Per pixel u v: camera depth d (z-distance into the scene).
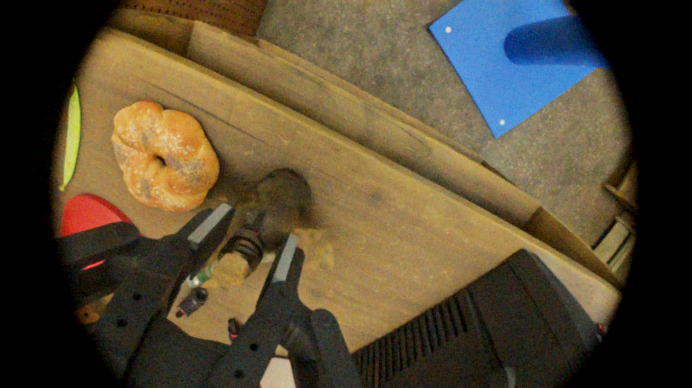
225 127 0.189
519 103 0.954
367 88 0.998
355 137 0.584
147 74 0.176
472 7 0.834
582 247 0.461
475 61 0.910
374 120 0.564
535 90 0.926
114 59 0.171
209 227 0.111
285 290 0.099
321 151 0.191
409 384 0.201
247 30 0.870
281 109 0.186
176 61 0.172
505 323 0.176
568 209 1.132
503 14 0.830
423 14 0.871
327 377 0.078
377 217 0.210
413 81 0.973
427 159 0.591
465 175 0.599
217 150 0.197
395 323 0.261
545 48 0.649
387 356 0.255
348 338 0.277
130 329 0.056
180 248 0.092
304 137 0.187
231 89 0.177
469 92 0.961
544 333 0.149
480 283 0.221
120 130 0.167
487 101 0.965
